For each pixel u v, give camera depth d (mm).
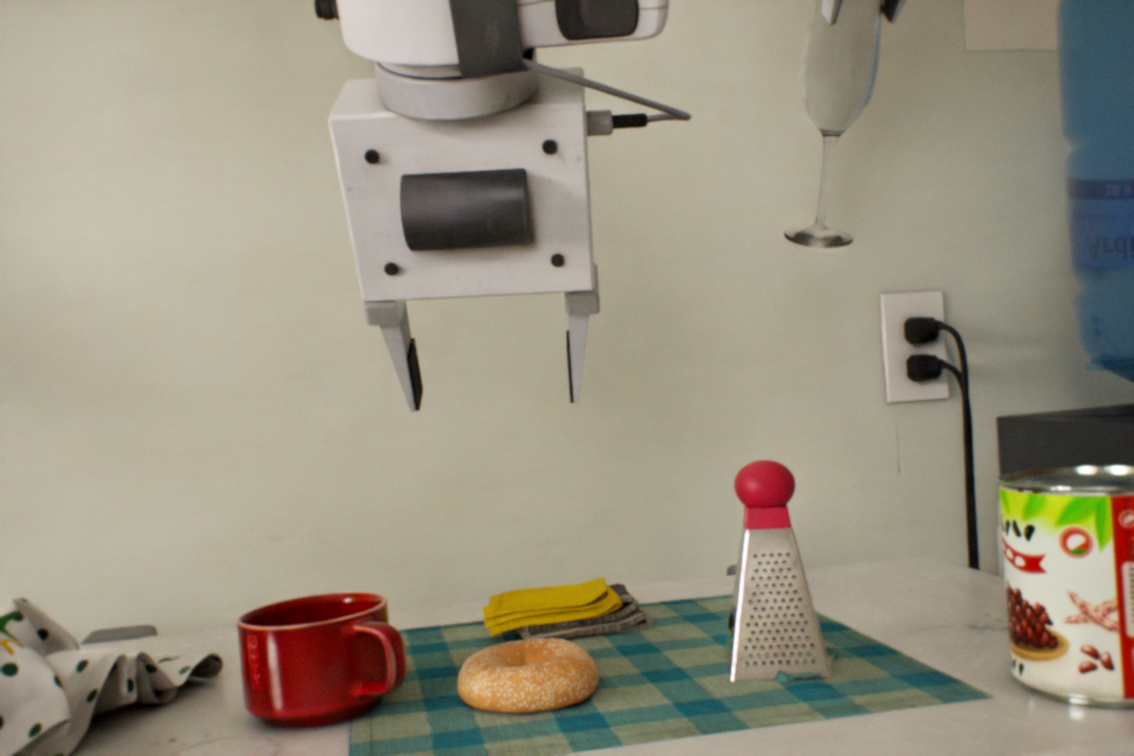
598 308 510
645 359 1103
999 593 878
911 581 942
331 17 444
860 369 1149
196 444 1017
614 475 1095
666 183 1109
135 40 1010
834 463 1142
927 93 1167
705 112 1118
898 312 1152
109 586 1001
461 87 430
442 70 428
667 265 1108
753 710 621
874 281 1153
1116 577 589
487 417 1071
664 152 1109
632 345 1100
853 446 1146
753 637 679
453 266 488
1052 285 1194
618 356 1097
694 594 942
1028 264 1189
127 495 1004
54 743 629
